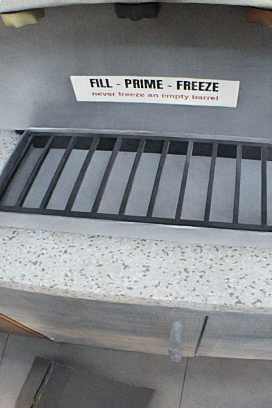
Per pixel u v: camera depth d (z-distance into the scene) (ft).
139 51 1.370
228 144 1.746
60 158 1.865
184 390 3.725
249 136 1.764
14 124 1.842
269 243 1.499
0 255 1.551
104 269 1.508
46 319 2.507
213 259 1.527
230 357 3.572
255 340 2.476
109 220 1.482
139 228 1.495
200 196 1.699
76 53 1.398
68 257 1.543
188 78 1.477
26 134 1.827
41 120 1.800
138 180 1.763
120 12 1.029
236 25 1.209
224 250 1.551
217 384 3.758
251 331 2.235
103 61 1.431
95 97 1.626
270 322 1.969
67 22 1.250
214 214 1.638
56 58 1.427
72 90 1.596
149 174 1.785
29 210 1.533
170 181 1.756
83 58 1.421
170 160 1.837
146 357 3.974
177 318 1.959
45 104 1.691
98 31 1.288
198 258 1.531
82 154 1.877
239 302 1.410
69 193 1.725
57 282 1.473
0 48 1.376
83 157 1.864
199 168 1.802
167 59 1.396
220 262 1.517
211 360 3.937
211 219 1.623
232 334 2.374
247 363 3.899
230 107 1.605
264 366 3.866
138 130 1.810
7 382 3.743
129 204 1.680
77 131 1.825
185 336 2.464
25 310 2.310
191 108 1.638
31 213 1.527
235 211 1.510
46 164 1.843
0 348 4.011
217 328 2.227
